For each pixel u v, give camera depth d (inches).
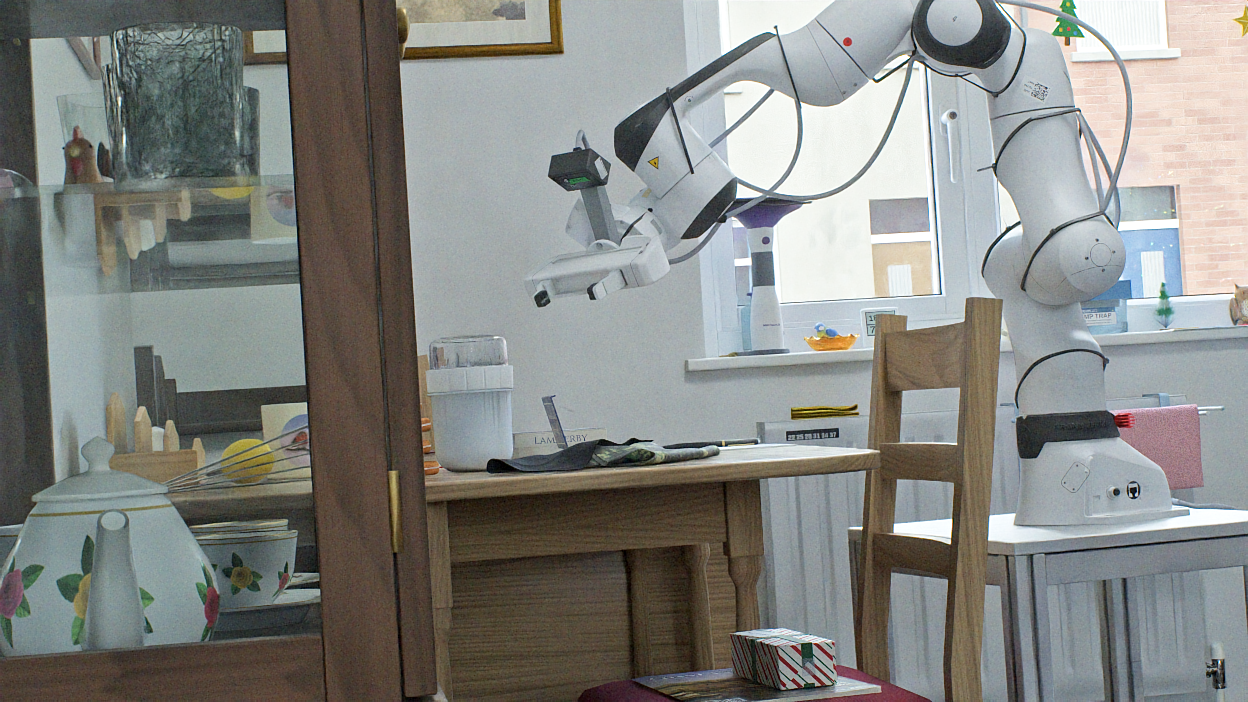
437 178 148.97
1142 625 151.17
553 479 86.56
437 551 88.99
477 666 121.95
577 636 122.89
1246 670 156.81
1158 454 143.50
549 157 150.24
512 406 149.21
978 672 90.22
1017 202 104.16
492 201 149.51
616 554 123.41
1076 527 101.13
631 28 151.47
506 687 122.16
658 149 107.10
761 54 106.58
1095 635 151.04
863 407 153.08
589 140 150.72
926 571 102.94
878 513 103.98
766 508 148.62
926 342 100.23
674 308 151.22
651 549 123.73
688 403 151.13
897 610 148.48
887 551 102.59
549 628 122.66
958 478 90.95
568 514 105.76
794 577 147.85
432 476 93.74
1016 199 104.23
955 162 158.78
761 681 95.17
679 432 150.96
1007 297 106.50
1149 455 143.24
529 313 149.63
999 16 103.19
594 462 91.53
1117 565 96.26
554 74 150.50
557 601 122.78
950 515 149.30
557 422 105.72
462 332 148.86
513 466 91.01
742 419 151.69
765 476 87.94
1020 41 104.32
